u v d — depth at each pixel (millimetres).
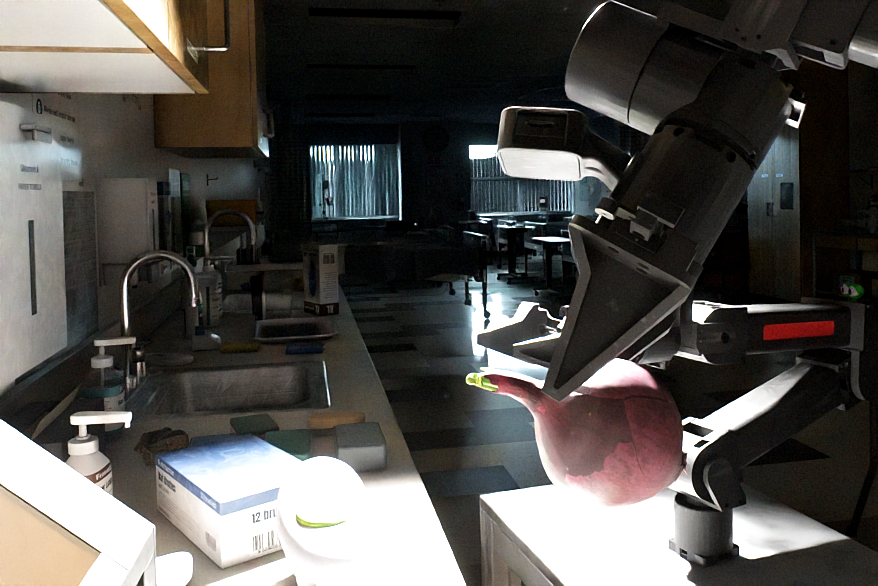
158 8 809
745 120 388
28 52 861
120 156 2051
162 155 2669
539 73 8889
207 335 2032
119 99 2056
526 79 9346
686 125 402
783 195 7968
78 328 1628
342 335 2208
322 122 14523
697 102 397
